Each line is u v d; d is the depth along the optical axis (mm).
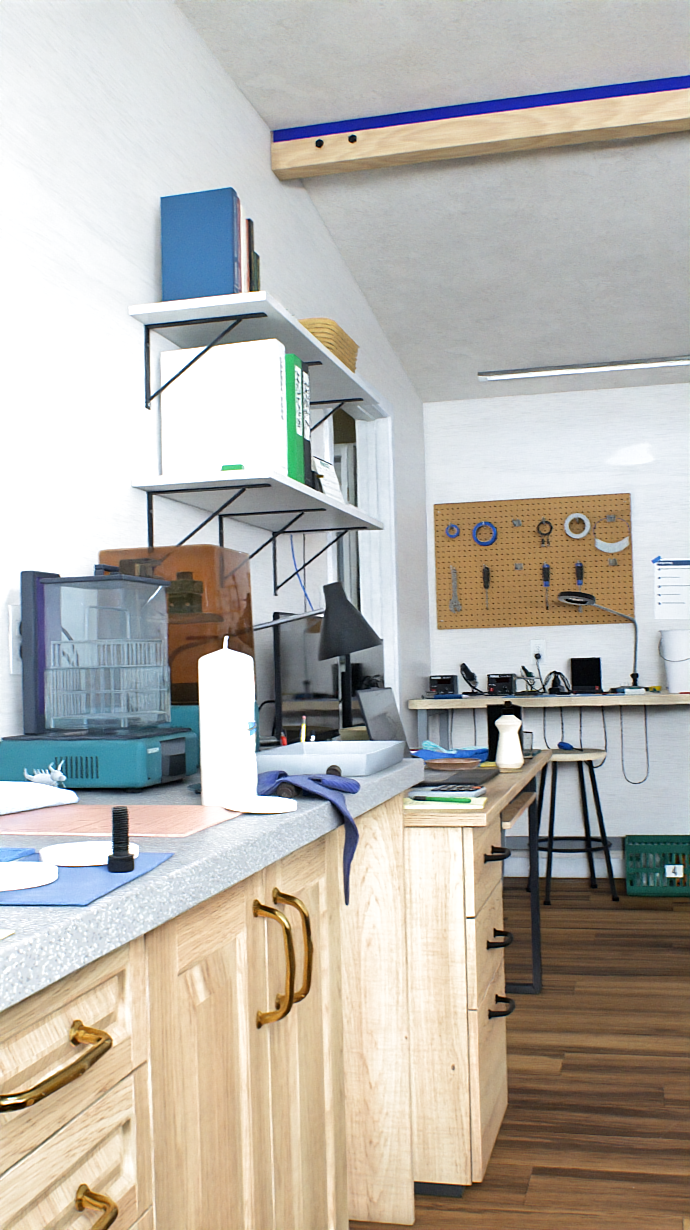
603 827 5015
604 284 4496
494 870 2542
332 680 3272
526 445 5644
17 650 1985
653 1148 2446
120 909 933
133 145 2527
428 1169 2257
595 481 5559
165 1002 1109
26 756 1723
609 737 5511
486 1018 2358
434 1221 2156
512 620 5615
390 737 2893
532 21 2917
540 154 3626
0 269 1980
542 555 5589
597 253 4253
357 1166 2171
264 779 1631
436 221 4043
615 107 3243
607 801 5505
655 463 5494
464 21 2911
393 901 2168
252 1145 1326
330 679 3252
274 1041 1416
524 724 5609
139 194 2551
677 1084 2812
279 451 2523
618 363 5227
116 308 2422
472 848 2256
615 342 5032
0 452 1964
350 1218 2171
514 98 3312
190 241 2477
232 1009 1285
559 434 5607
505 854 2414
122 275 2455
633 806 5475
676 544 5460
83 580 1733
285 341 2723
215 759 1507
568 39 3007
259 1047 1362
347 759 1868
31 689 1796
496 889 2562
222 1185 1234
